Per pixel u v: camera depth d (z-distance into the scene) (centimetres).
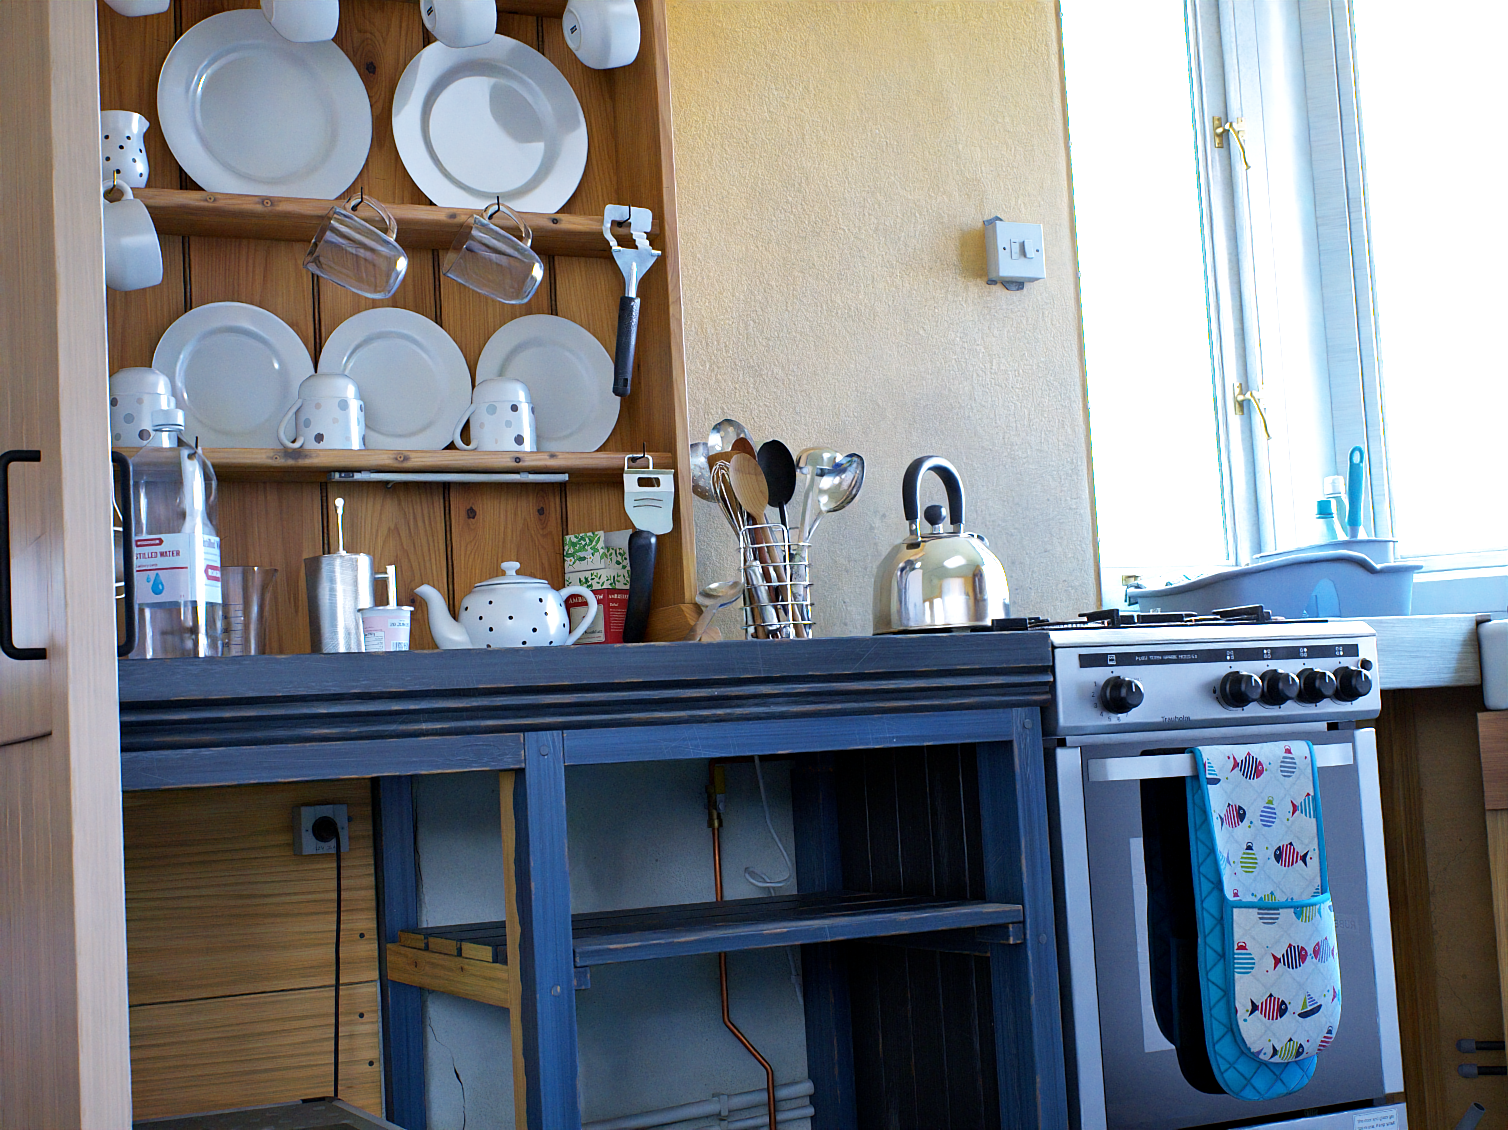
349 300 284.3
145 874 265.5
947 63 331.2
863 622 314.6
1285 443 368.3
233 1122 242.3
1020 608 326.8
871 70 325.0
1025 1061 252.3
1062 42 340.9
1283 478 367.3
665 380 288.9
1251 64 373.6
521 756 226.7
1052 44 340.2
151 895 265.6
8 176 221.3
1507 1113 350.5
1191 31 373.6
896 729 246.8
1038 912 252.6
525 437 279.1
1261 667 268.8
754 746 238.7
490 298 293.1
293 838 273.5
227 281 277.4
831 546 313.7
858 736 244.5
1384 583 327.7
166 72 274.1
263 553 275.9
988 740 252.1
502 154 294.7
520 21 299.2
